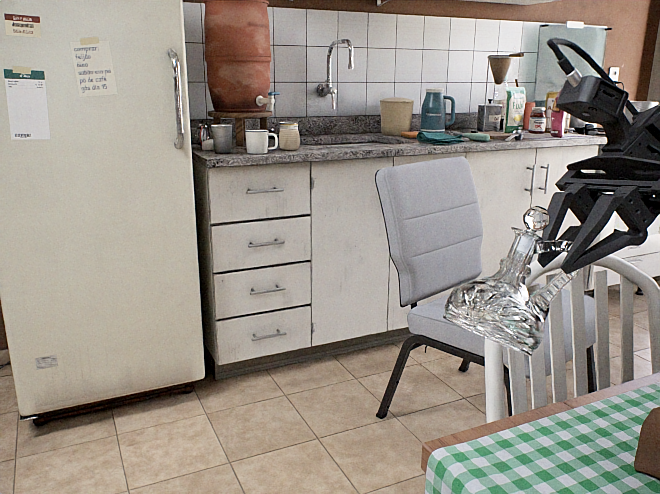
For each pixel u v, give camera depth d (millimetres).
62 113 1689
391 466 1793
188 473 1756
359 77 2732
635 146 549
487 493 552
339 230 2259
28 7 1587
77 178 1751
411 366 2408
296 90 2617
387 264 2399
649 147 559
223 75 2189
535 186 2637
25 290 1770
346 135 2690
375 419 2036
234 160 1971
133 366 1979
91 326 1884
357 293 2372
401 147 2264
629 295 1002
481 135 2476
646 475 582
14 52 1600
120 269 1876
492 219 2578
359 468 1783
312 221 2199
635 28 3408
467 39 2930
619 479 576
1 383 2253
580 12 3203
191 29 2361
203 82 2436
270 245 2151
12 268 1739
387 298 2444
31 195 1710
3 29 1576
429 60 2868
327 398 2166
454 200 2032
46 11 1607
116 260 1863
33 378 1848
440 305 1883
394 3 2719
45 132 1683
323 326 2343
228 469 1774
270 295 2204
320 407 2107
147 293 1934
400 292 1910
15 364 1815
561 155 2655
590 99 521
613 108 530
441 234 1970
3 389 2211
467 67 2973
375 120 2810
